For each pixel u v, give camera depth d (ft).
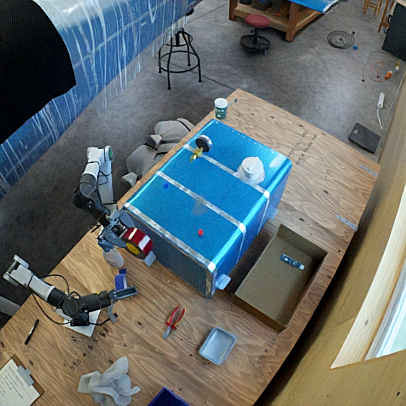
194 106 9.584
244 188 3.788
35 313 4.076
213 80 10.326
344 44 12.225
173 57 11.195
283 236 4.592
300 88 10.148
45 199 7.853
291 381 3.541
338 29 13.157
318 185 5.199
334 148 5.659
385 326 2.623
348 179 5.266
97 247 4.660
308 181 5.245
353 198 5.049
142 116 9.394
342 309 3.591
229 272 4.255
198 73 10.563
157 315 4.115
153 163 7.332
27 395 3.372
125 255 4.590
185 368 3.725
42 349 3.792
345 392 1.858
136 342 3.911
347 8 15.167
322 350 3.247
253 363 3.736
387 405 1.206
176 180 3.865
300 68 10.852
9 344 3.785
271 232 4.752
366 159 5.523
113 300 3.172
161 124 8.132
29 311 4.087
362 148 8.673
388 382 1.379
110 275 4.423
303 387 2.907
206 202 3.693
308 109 9.547
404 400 1.086
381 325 2.711
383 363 1.612
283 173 3.951
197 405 3.452
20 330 3.918
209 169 3.946
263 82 10.279
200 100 9.739
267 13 12.154
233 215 3.595
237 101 6.349
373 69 11.218
